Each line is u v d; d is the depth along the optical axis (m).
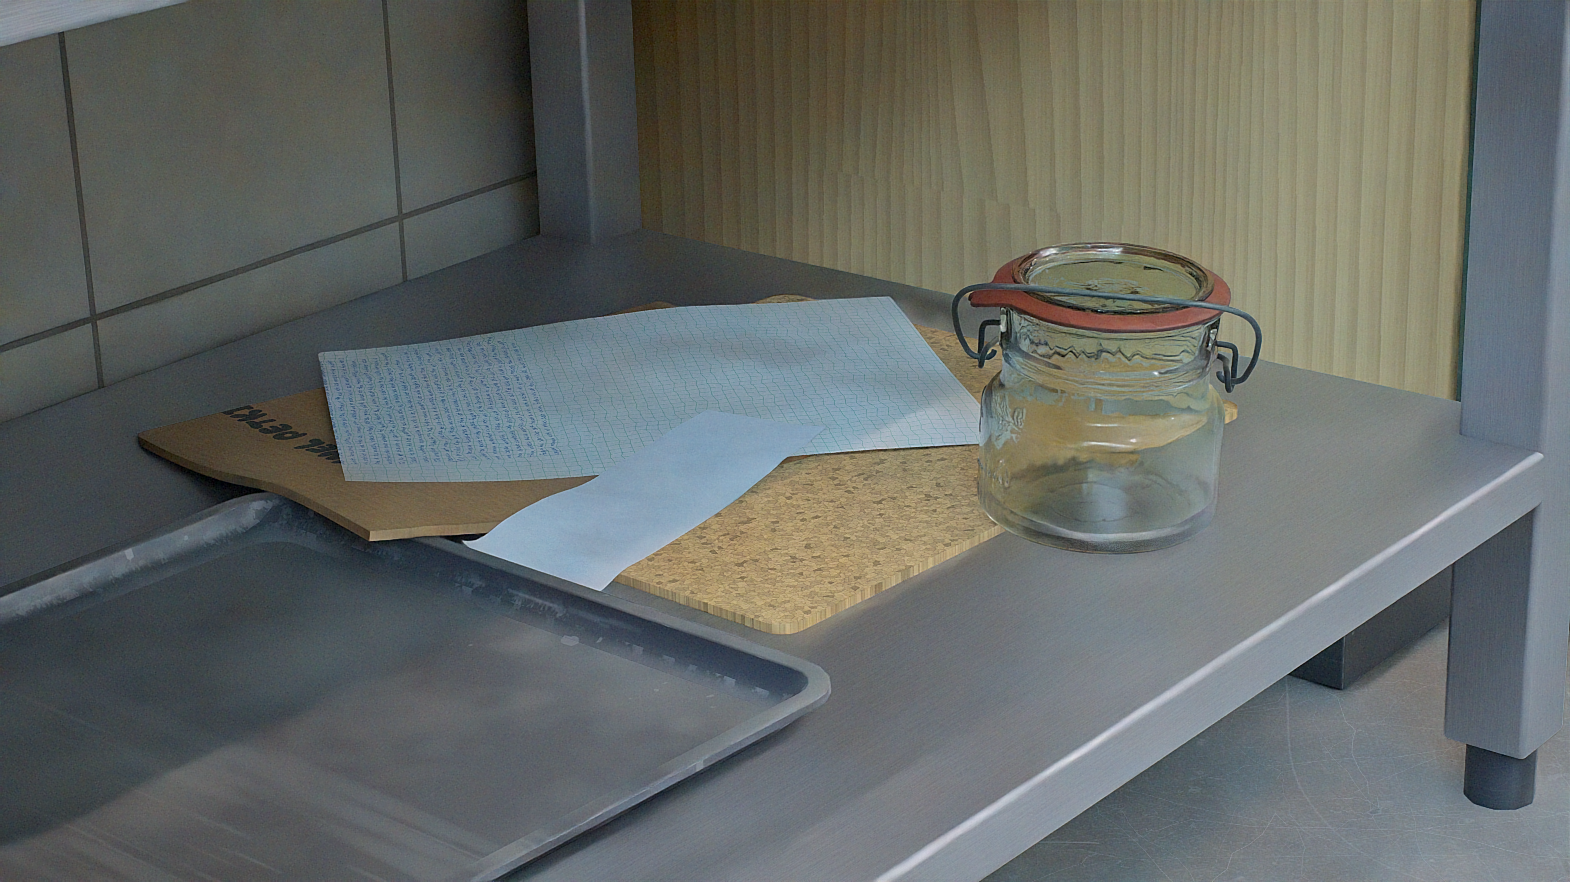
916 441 1.315
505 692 1.101
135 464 1.336
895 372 1.400
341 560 1.221
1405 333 1.410
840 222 1.604
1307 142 1.413
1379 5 1.369
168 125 1.460
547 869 0.984
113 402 1.412
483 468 1.292
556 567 1.208
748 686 1.094
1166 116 1.458
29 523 1.275
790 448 1.307
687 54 1.637
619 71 1.612
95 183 1.433
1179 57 1.443
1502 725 1.356
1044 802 1.039
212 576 1.209
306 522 1.244
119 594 1.194
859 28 1.559
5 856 0.995
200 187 1.483
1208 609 1.161
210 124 1.480
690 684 1.104
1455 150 1.367
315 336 1.494
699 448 1.309
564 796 1.024
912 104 1.552
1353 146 1.399
